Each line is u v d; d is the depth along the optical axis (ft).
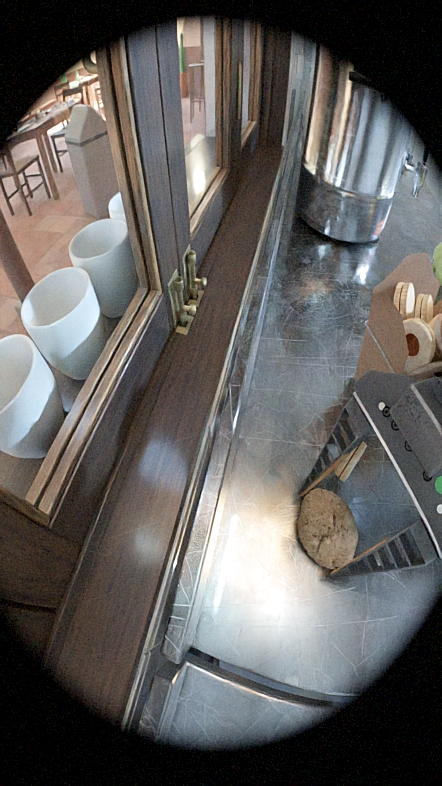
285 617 0.843
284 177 1.817
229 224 1.727
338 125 1.489
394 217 2.236
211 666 0.823
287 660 0.778
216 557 0.948
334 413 1.234
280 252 1.900
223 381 1.215
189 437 0.973
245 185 2.046
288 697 0.739
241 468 1.114
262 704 0.715
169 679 0.538
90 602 0.711
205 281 1.262
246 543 0.970
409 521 0.972
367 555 0.737
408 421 0.480
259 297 1.151
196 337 1.222
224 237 1.646
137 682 0.665
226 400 0.894
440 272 1.613
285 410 1.248
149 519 0.833
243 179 2.110
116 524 0.825
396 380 0.690
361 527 0.977
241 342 1.023
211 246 1.597
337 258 1.865
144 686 0.741
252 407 1.260
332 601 0.858
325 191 1.790
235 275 1.448
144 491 0.878
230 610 0.861
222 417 0.862
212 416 1.097
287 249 1.920
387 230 2.102
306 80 4.208
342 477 1.000
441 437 0.416
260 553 0.951
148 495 0.871
